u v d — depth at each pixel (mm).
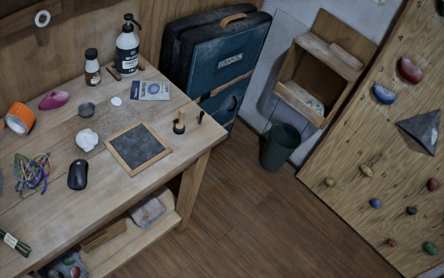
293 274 1563
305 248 1689
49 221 636
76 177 704
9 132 759
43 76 845
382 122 1332
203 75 1276
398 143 1308
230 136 2135
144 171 804
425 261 1419
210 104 1536
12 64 705
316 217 1851
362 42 1280
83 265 1079
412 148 1253
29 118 739
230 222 1709
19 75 755
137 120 913
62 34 798
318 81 1595
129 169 786
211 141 925
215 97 1523
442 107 1035
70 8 753
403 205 1426
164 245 1529
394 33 1063
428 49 972
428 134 1107
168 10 1118
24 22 634
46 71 843
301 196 1935
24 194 657
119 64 977
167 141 888
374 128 1384
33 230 606
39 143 769
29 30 682
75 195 704
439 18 858
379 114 1326
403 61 1063
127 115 916
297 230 1762
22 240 577
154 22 1111
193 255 1530
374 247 1727
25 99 837
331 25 1358
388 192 1477
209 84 1378
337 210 1846
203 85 1341
